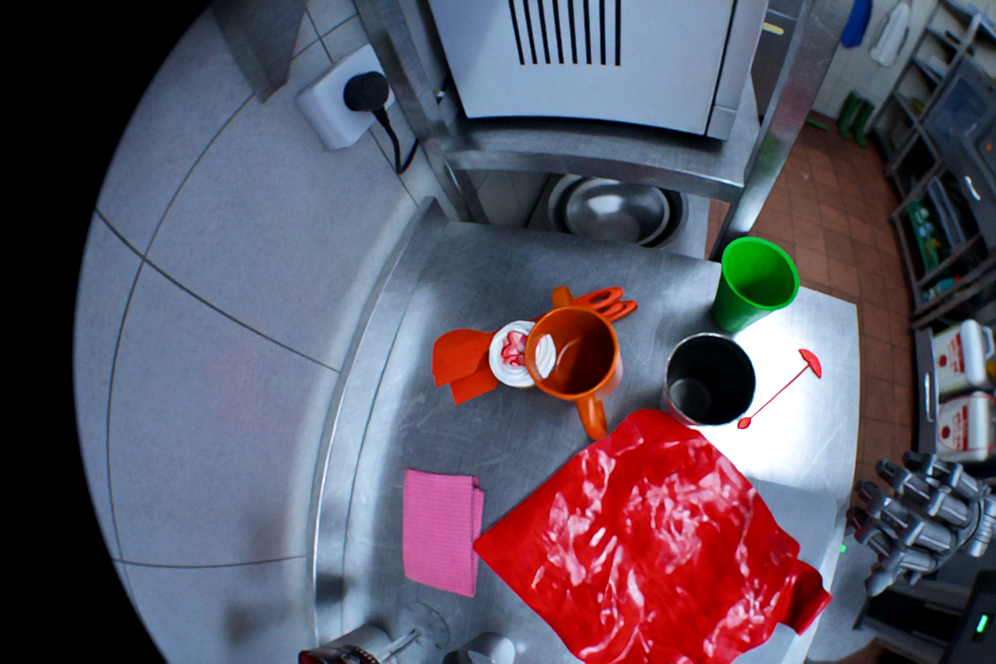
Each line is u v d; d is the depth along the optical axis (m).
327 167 0.221
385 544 0.315
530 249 0.433
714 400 0.342
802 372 0.375
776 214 1.505
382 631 0.268
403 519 0.318
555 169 0.373
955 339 0.953
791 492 0.333
